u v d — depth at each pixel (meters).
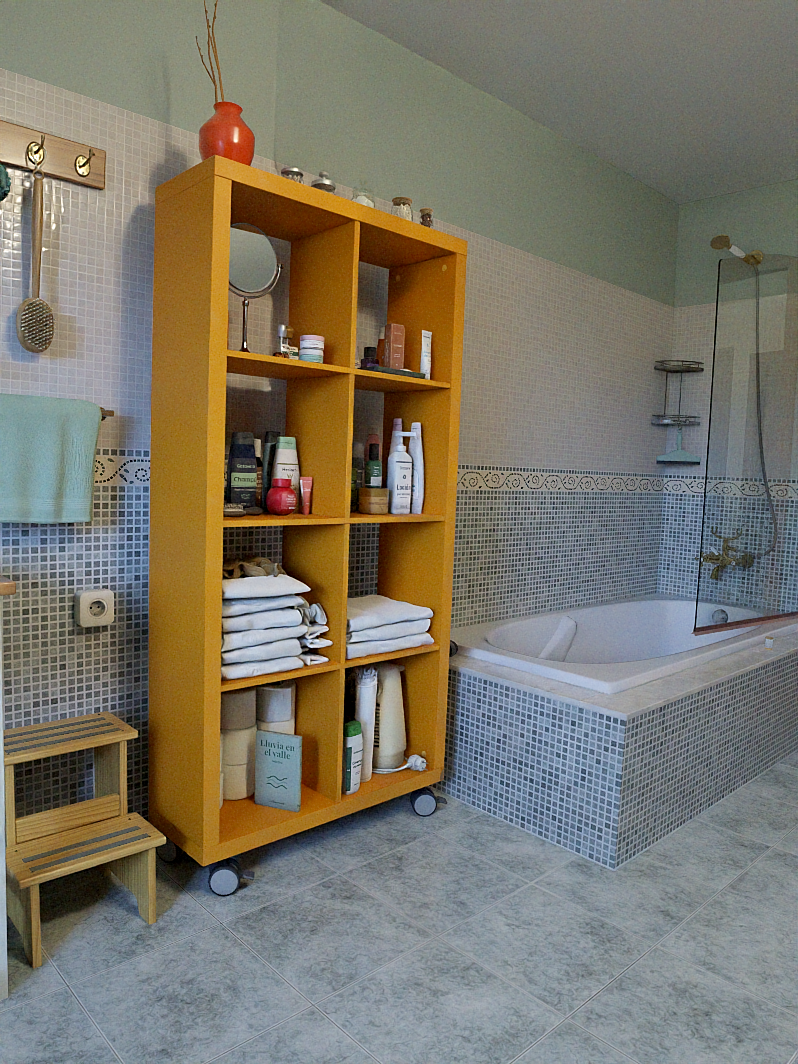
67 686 1.801
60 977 1.444
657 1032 1.359
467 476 2.717
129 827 1.667
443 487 2.141
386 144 2.333
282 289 2.115
